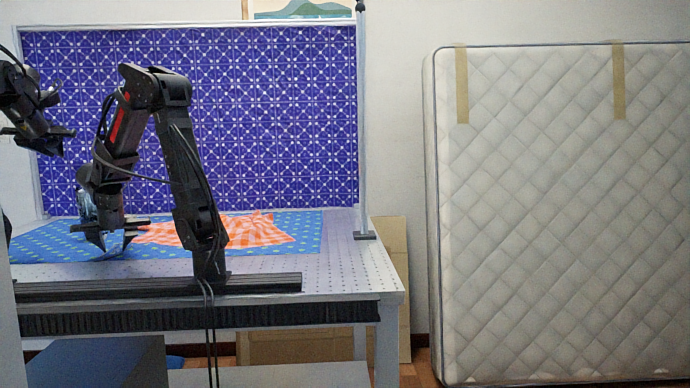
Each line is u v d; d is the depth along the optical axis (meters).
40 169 1.601
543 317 1.843
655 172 1.856
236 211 1.648
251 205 1.652
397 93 2.061
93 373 1.150
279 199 1.665
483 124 1.830
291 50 1.575
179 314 0.830
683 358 1.863
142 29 1.530
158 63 1.565
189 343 2.208
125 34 1.539
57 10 1.950
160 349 1.357
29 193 2.069
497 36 2.038
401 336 2.113
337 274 0.969
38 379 1.130
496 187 1.833
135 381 1.175
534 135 1.838
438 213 1.833
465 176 1.829
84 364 1.194
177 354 2.205
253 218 1.431
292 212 1.611
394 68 2.043
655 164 1.855
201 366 2.132
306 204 1.661
